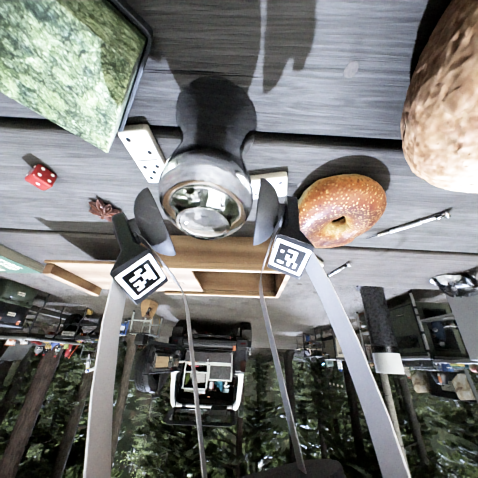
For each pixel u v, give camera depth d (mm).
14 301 2902
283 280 289
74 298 3641
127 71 96
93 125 120
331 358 4558
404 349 2604
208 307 3849
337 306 85
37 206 243
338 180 174
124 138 154
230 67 120
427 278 386
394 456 59
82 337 4404
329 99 133
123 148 170
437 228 249
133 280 93
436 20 101
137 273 93
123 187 210
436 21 101
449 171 107
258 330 6384
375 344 2150
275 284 366
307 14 101
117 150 172
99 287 371
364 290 2385
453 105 85
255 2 98
